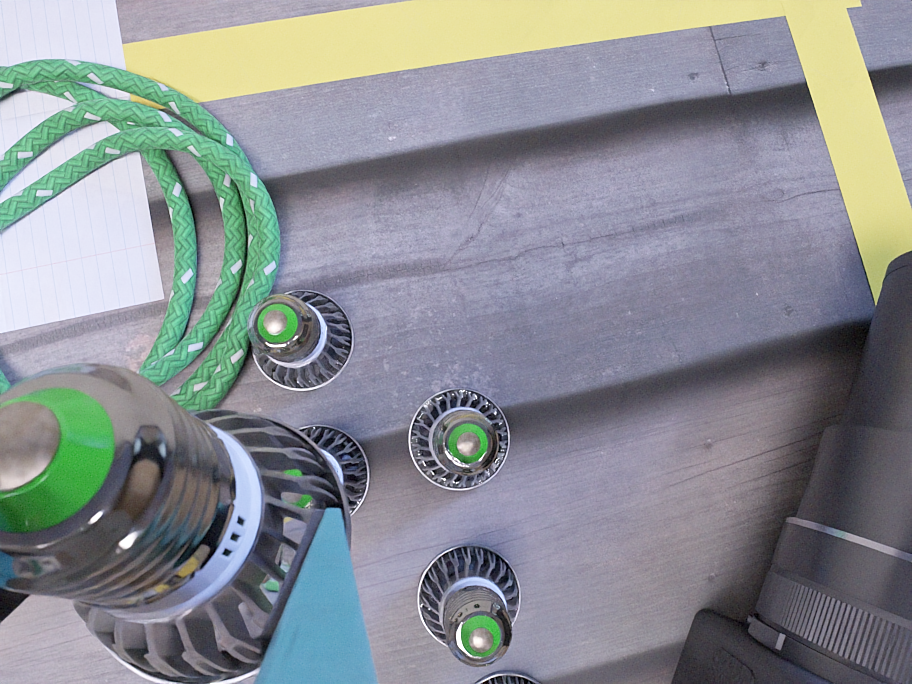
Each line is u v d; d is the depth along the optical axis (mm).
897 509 238
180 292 296
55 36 315
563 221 326
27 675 280
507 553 304
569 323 320
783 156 341
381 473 304
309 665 63
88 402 68
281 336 249
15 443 61
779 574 269
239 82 320
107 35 317
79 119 295
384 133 324
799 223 337
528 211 325
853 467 258
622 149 333
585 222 327
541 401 314
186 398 291
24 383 70
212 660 97
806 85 347
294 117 321
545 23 338
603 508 310
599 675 301
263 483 97
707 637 289
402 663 294
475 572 282
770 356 327
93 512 64
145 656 92
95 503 64
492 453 254
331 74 325
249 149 317
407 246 318
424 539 302
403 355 311
